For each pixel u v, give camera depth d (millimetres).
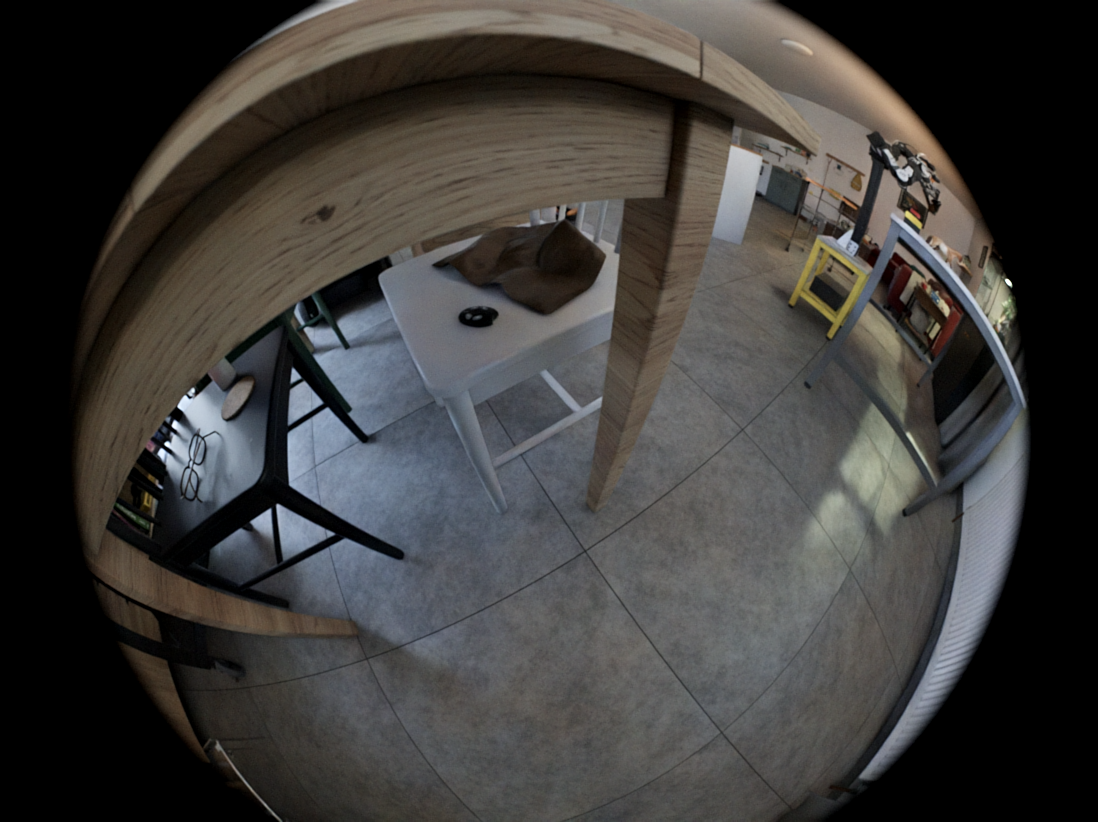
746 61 1074
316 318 910
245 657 388
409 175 84
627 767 339
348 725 363
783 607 513
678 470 751
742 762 276
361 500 723
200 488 246
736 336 1062
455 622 560
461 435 422
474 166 95
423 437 833
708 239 188
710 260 1474
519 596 596
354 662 476
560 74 67
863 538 559
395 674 474
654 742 374
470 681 481
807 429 802
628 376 311
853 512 615
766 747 284
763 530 637
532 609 579
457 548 658
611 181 130
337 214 79
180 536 194
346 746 318
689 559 620
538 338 366
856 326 1220
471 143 85
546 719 431
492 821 232
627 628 544
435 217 105
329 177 65
